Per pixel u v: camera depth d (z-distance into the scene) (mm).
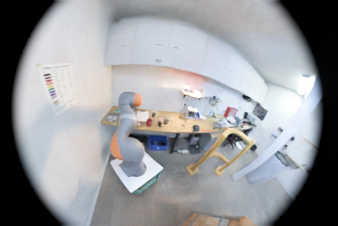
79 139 505
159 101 1576
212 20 546
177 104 1644
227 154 1631
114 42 714
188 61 1004
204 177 1126
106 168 939
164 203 668
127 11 507
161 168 698
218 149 1814
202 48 896
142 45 828
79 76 457
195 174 1205
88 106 704
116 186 731
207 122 1571
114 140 420
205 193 808
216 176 1107
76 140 455
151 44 838
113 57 835
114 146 397
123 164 517
